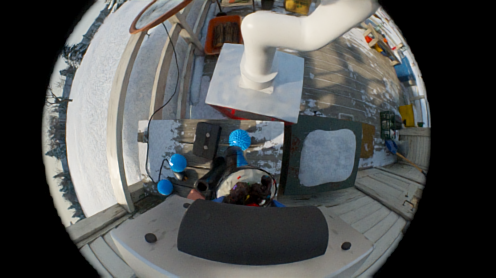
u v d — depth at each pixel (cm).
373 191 43.1
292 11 99.6
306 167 54.6
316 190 55.9
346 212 40.6
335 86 103.1
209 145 39.3
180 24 63.6
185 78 94.6
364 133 97.4
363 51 87.2
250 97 43.1
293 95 41.0
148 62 75.8
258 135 40.3
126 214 33.9
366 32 65.3
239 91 43.5
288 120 41.6
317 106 107.9
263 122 40.0
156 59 80.2
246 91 43.2
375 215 23.3
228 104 44.2
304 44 16.4
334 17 6.4
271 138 39.8
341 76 100.7
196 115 124.3
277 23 14.5
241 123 41.0
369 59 86.0
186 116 119.5
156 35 74.6
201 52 111.7
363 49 86.5
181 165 39.1
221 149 42.1
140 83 75.1
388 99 82.7
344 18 5.0
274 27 15.1
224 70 44.0
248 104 43.3
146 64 74.9
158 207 6.1
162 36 78.0
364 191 50.6
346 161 50.2
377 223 17.4
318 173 52.8
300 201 65.1
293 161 57.5
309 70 107.1
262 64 27.8
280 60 41.0
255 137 40.5
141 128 47.0
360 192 53.4
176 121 44.1
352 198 51.1
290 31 15.0
